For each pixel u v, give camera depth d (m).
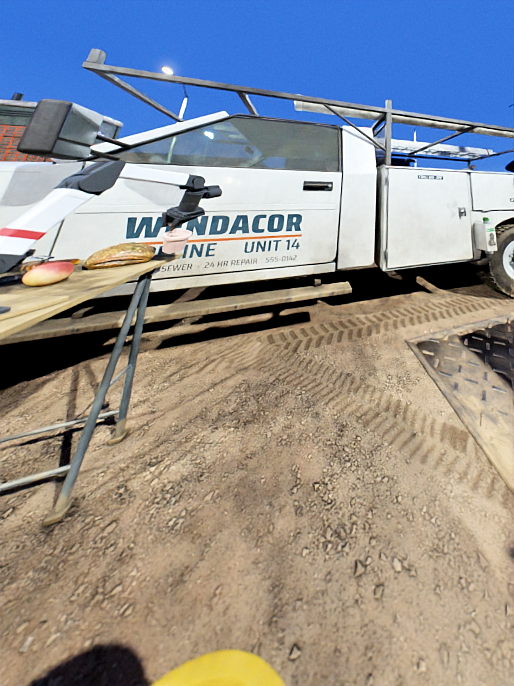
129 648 0.429
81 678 0.402
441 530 0.583
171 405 0.932
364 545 0.557
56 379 1.065
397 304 1.829
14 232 0.503
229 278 1.252
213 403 0.943
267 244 1.346
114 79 1.424
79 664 0.414
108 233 1.117
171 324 1.533
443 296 1.983
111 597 0.484
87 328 0.970
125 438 0.804
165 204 1.222
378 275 2.521
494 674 0.406
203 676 0.269
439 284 2.259
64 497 0.615
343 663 0.416
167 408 0.919
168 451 0.763
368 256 1.540
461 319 1.604
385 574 0.514
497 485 0.675
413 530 0.583
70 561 0.532
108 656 0.421
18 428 0.838
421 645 0.433
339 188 1.581
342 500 0.640
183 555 0.541
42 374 1.095
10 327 0.421
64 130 0.942
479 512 0.616
